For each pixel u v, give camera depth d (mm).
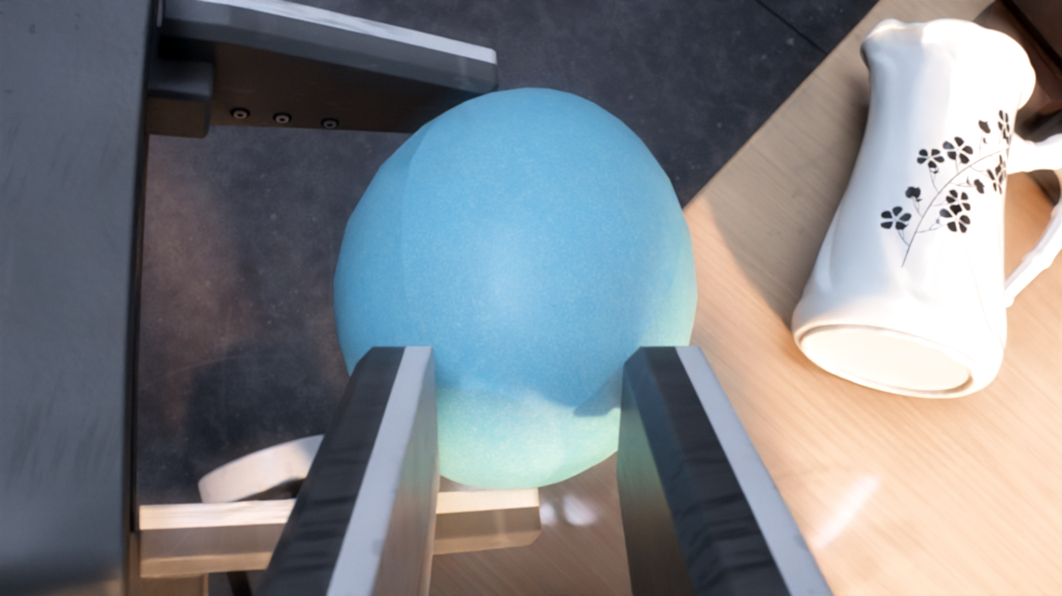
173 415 1172
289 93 144
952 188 262
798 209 329
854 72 345
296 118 152
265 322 1207
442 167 115
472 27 1331
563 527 298
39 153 97
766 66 1306
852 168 334
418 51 143
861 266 260
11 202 94
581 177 113
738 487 67
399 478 68
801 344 287
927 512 297
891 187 270
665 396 84
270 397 1178
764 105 1288
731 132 1276
